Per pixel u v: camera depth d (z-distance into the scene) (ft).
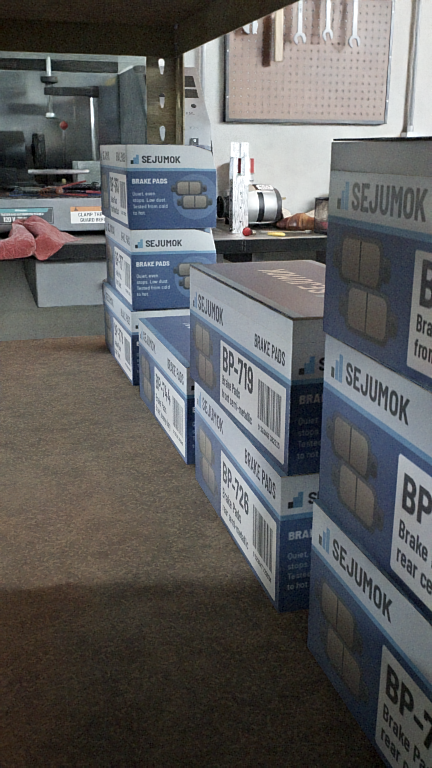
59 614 1.306
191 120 7.111
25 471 1.882
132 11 2.674
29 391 2.501
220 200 7.585
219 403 1.558
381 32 8.976
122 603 1.338
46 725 1.055
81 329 9.046
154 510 1.683
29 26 2.861
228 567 1.455
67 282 6.601
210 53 8.587
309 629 1.204
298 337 1.169
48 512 1.671
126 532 1.586
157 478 1.846
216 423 1.606
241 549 1.497
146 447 2.037
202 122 7.127
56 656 1.198
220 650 1.214
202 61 8.498
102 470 1.890
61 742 1.025
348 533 1.049
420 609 0.878
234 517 1.528
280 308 1.228
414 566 0.878
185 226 2.458
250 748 1.016
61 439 2.090
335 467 1.077
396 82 9.279
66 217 6.895
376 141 0.912
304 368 1.187
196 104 7.227
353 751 1.012
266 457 1.311
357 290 0.966
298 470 1.235
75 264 6.578
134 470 1.891
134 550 1.515
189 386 1.868
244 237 6.890
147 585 1.394
